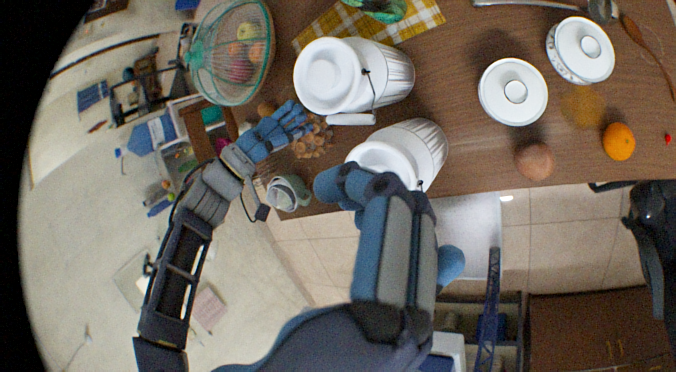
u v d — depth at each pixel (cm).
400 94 34.4
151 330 13.6
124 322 79.4
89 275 57.1
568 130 29.6
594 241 99.2
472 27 26.8
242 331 181.3
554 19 19.4
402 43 33.0
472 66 31.2
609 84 20.7
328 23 34.1
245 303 190.6
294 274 250.6
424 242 7.2
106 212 75.8
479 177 42.3
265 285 214.9
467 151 40.5
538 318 115.7
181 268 20.4
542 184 37.1
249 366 5.0
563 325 102.7
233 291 180.9
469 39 28.4
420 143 29.0
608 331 81.1
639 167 24.4
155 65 168.0
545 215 107.6
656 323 60.2
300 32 37.0
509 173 39.1
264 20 29.8
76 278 44.4
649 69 13.4
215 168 24.3
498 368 107.5
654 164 21.8
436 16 27.5
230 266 181.7
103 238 72.9
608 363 66.5
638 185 42.6
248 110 55.4
